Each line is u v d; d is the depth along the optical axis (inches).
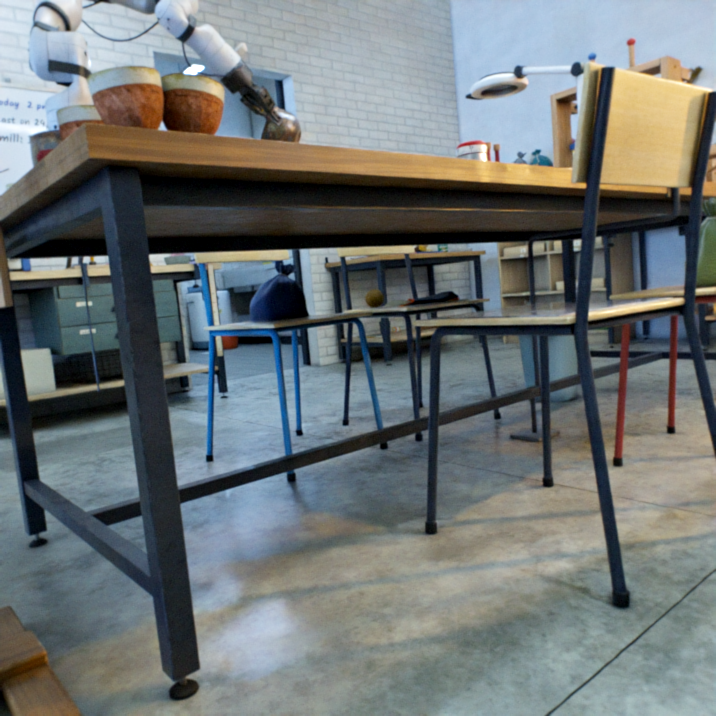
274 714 31.37
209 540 55.25
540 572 43.75
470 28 206.77
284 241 72.12
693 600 38.37
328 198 40.75
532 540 49.14
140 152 29.81
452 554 47.93
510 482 63.48
